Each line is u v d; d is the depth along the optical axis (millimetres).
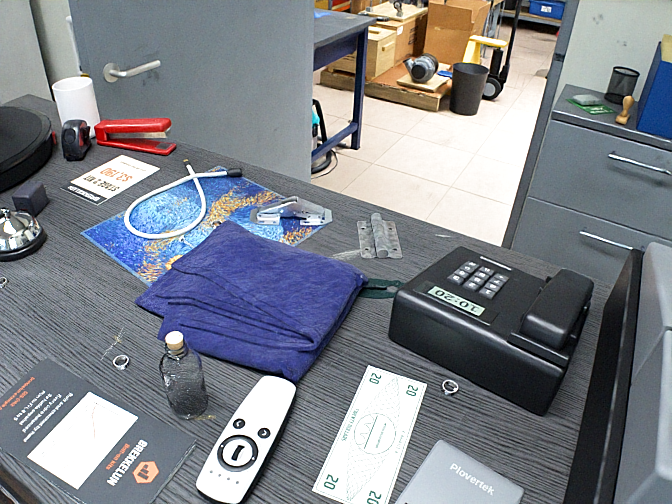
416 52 4498
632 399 388
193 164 909
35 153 857
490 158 3169
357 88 2953
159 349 562
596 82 1576
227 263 637
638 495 292
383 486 443
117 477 432
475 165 3080
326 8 5838
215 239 686
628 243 1493
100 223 751
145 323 593
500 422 500
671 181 1338
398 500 391
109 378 526
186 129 1636
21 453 442
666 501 281
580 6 1486
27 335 567
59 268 666
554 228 1598
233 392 521
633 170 1380
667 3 1356
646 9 1394
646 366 384
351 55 3843
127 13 1287
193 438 469
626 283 537
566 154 1460
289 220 774
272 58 1889
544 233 1625
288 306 582
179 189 836
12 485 621
